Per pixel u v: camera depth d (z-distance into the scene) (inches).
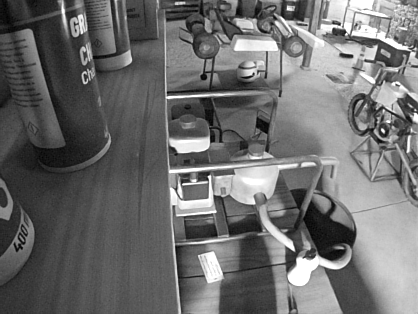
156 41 17.84
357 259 66.62
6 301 4.48
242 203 42.49
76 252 5.67
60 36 5.50
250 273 33.24
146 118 10.05
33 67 5.51
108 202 6.90
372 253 67.68
